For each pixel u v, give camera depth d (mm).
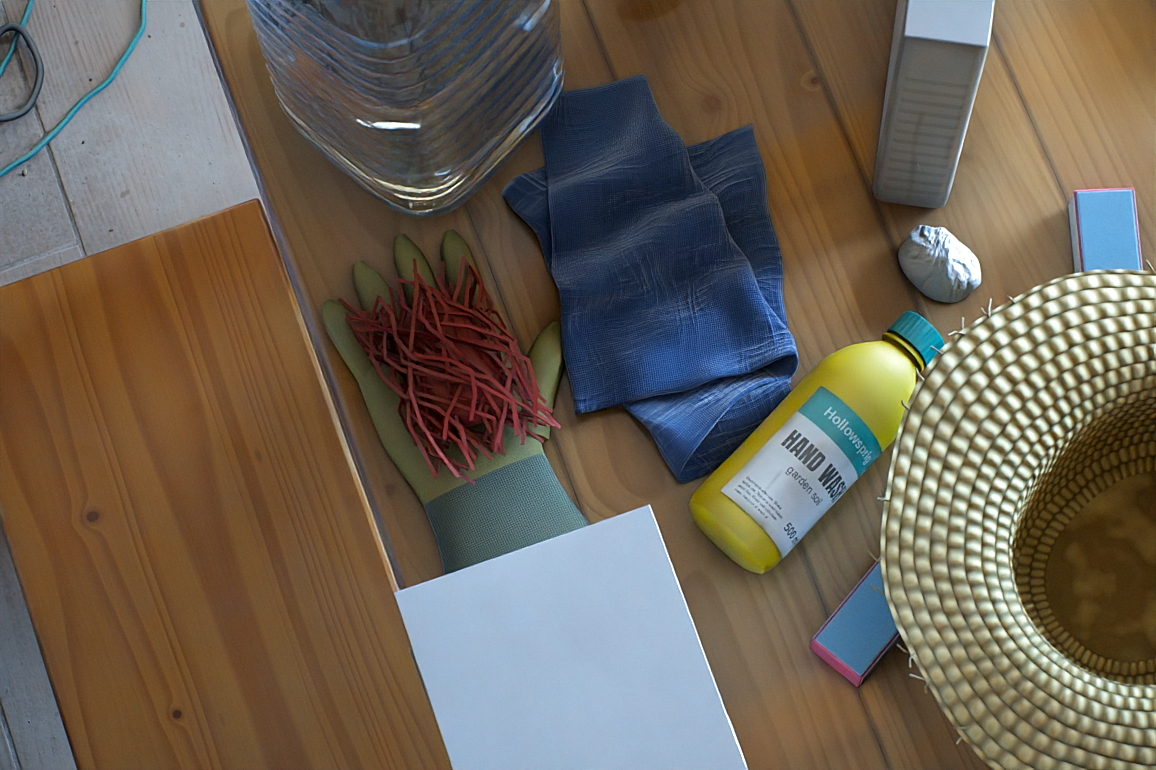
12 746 2573
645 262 1844
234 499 2198
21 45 2773
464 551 1807
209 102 2749
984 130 1899
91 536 2193
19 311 2248
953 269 1846
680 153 1866
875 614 1778
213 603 2175
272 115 1917
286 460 2206
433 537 1829
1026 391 1746
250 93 1922
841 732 1785
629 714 1575
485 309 1829
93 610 2176
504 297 1875
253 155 1911
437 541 1817
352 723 2144
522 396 1812
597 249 1864
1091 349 1755
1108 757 1686
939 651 1708
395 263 1874
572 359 1848
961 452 1737
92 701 2155
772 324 1849
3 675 2592
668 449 1822
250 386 2224
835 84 1912
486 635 1590
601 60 1922
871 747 1781
